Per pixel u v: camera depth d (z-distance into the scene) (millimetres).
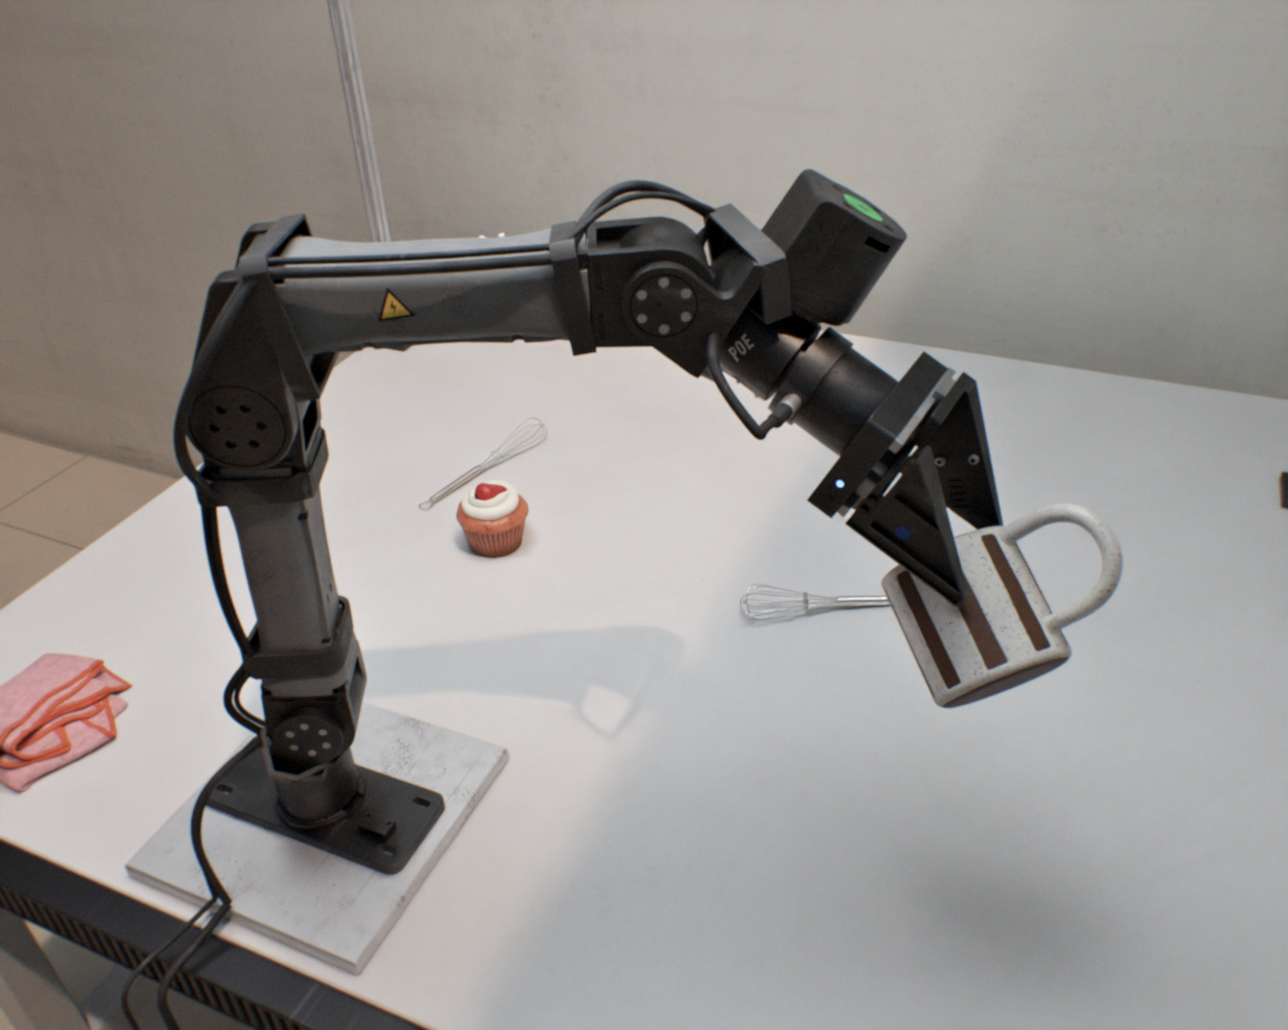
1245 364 1464
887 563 1118
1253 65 1280
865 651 1012
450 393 1453
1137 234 1434
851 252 594
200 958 782
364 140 1413
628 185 609
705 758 913
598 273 597
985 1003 728
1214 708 936
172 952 787
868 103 1492
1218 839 827
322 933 775
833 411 625
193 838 773
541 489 1255
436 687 996
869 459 601
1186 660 985
